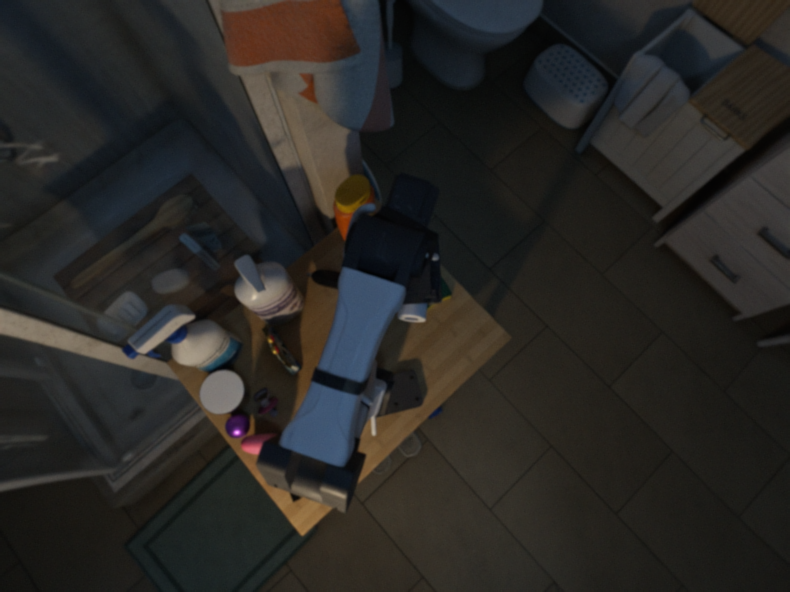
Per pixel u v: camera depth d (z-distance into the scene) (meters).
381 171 1.907
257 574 1.504
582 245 1.838
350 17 0.426
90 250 1.259
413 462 1.612
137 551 1.512
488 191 1.892
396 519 1.564
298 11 0.424
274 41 0.470
